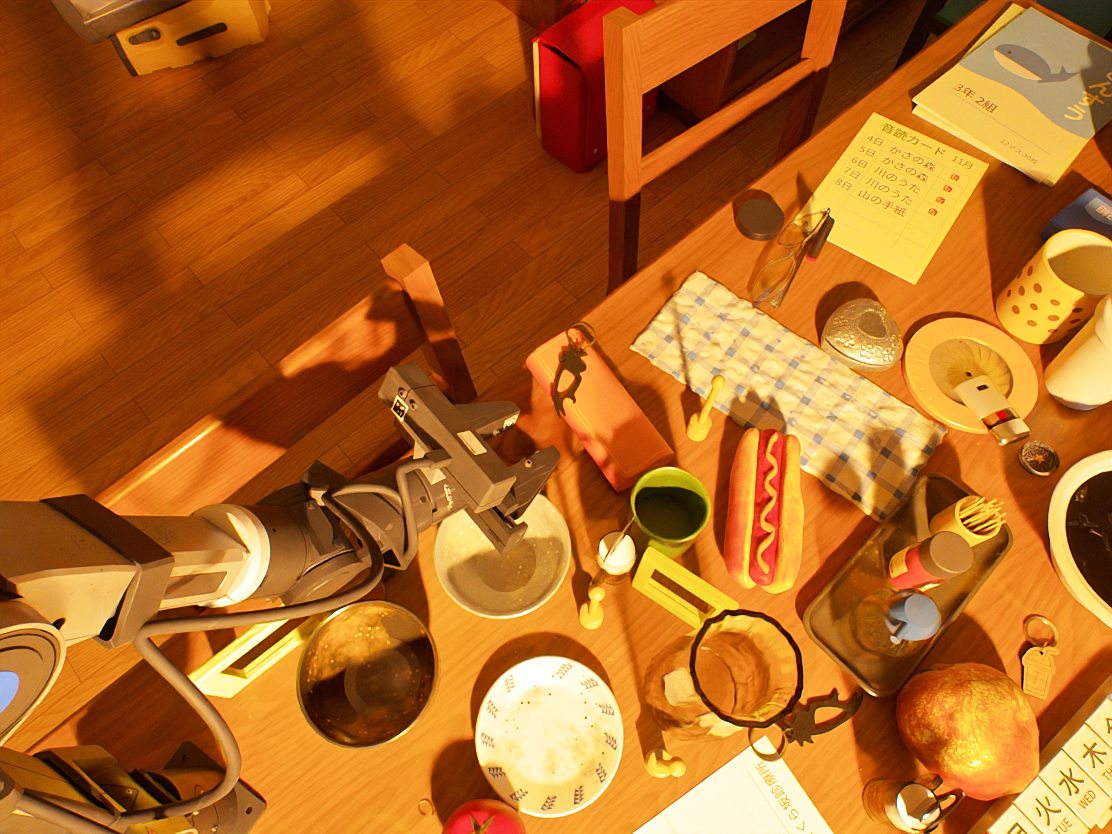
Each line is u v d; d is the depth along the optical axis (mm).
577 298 1611
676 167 1771
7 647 242
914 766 578
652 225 1695
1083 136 848
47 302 1625
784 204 825
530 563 640
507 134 1825
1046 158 835
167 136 1838
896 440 693
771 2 883
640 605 635
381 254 1670
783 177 842
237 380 1534
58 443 1477
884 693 589
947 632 622
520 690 597
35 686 262
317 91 1899
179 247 1686
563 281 1631
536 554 641
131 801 453
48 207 1743
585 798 556
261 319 1598
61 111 1881
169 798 477
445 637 626
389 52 1959
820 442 695
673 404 719
